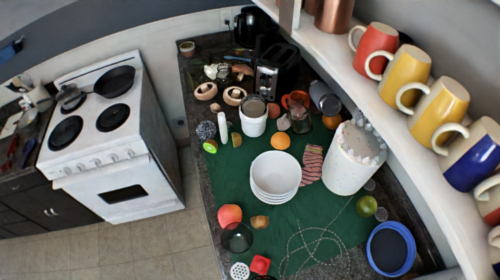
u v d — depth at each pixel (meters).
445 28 0.347
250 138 0.868
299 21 0.576
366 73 0.404
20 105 1.066
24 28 0.773
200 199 1.685
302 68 1.089
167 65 1.353
